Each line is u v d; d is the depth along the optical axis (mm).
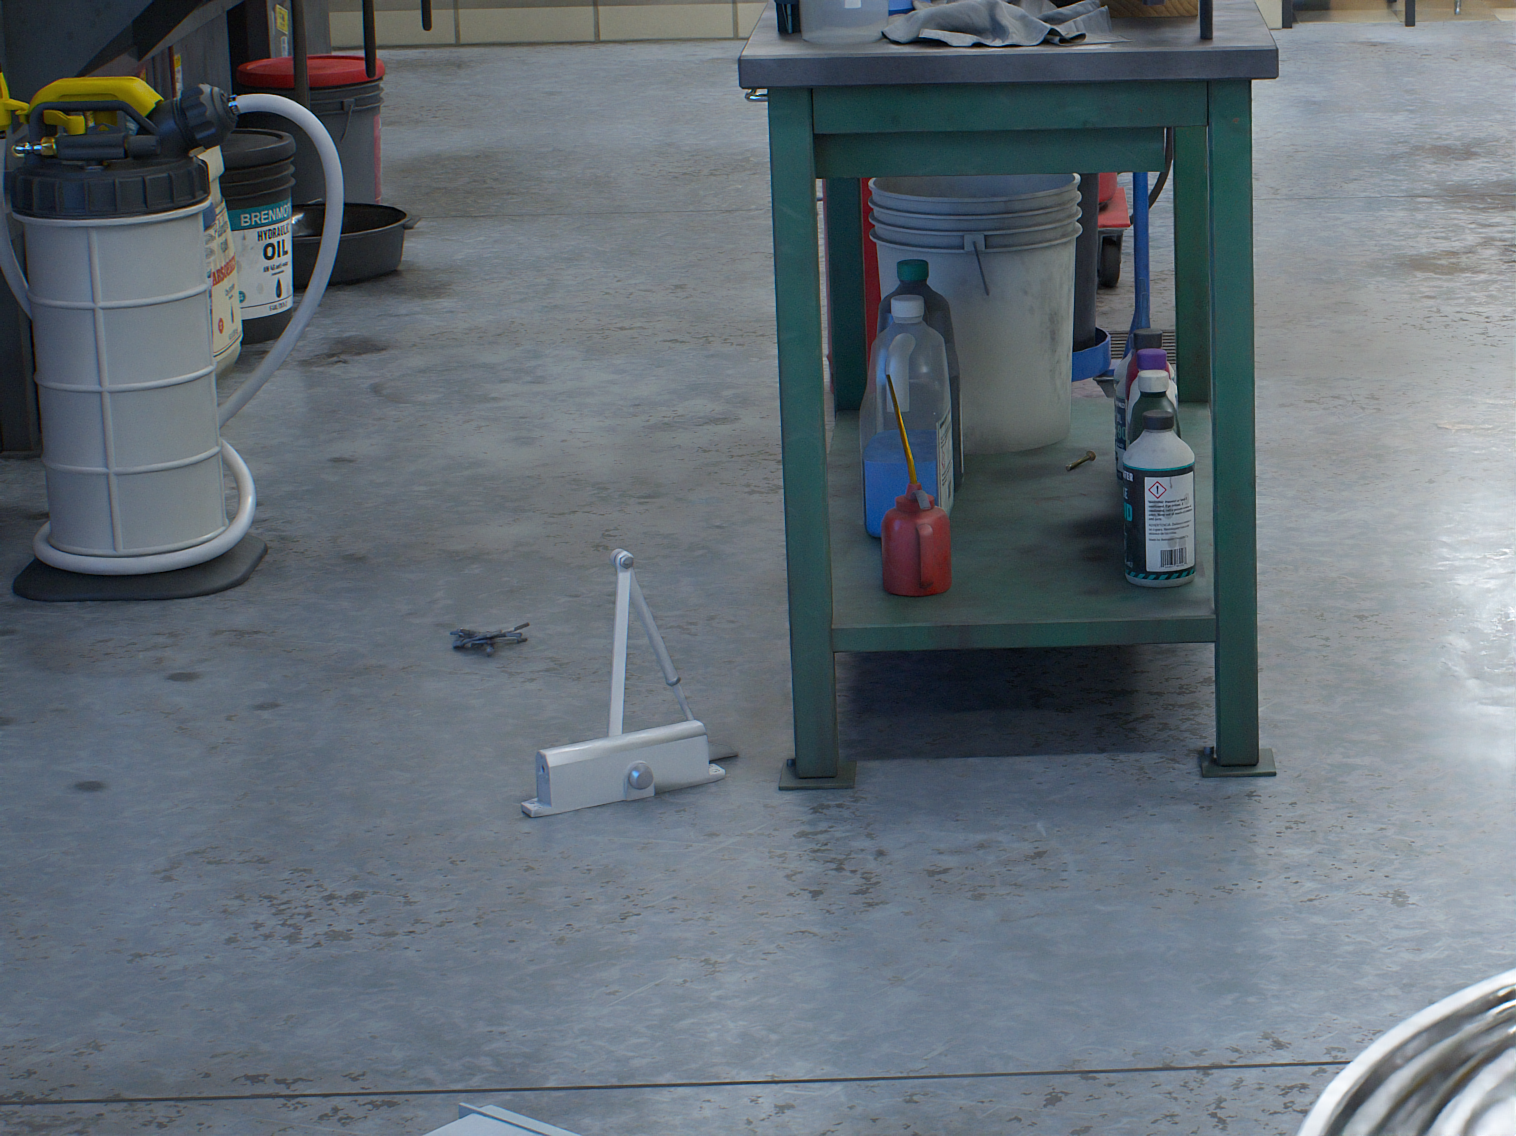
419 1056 3740
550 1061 3729
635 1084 3674
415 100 10028
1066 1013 3849
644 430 6337
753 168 8911
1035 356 5330
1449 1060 1497
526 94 10113
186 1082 3675
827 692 4526
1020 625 4529
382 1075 3694
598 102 9958
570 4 11079
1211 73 4348
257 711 4839
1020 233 5264
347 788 4541
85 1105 3620
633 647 5111
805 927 4087
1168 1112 3607
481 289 7521
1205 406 5616
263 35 8219
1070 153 4450
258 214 6981
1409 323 7143
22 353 6151
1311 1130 1406
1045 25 4373
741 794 4517
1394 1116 1448
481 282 7591
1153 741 4708
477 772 4599
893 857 4302
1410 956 3998
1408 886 4203
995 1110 3613
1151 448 4629
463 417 6438
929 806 4473
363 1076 3691
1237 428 4486
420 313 7296
